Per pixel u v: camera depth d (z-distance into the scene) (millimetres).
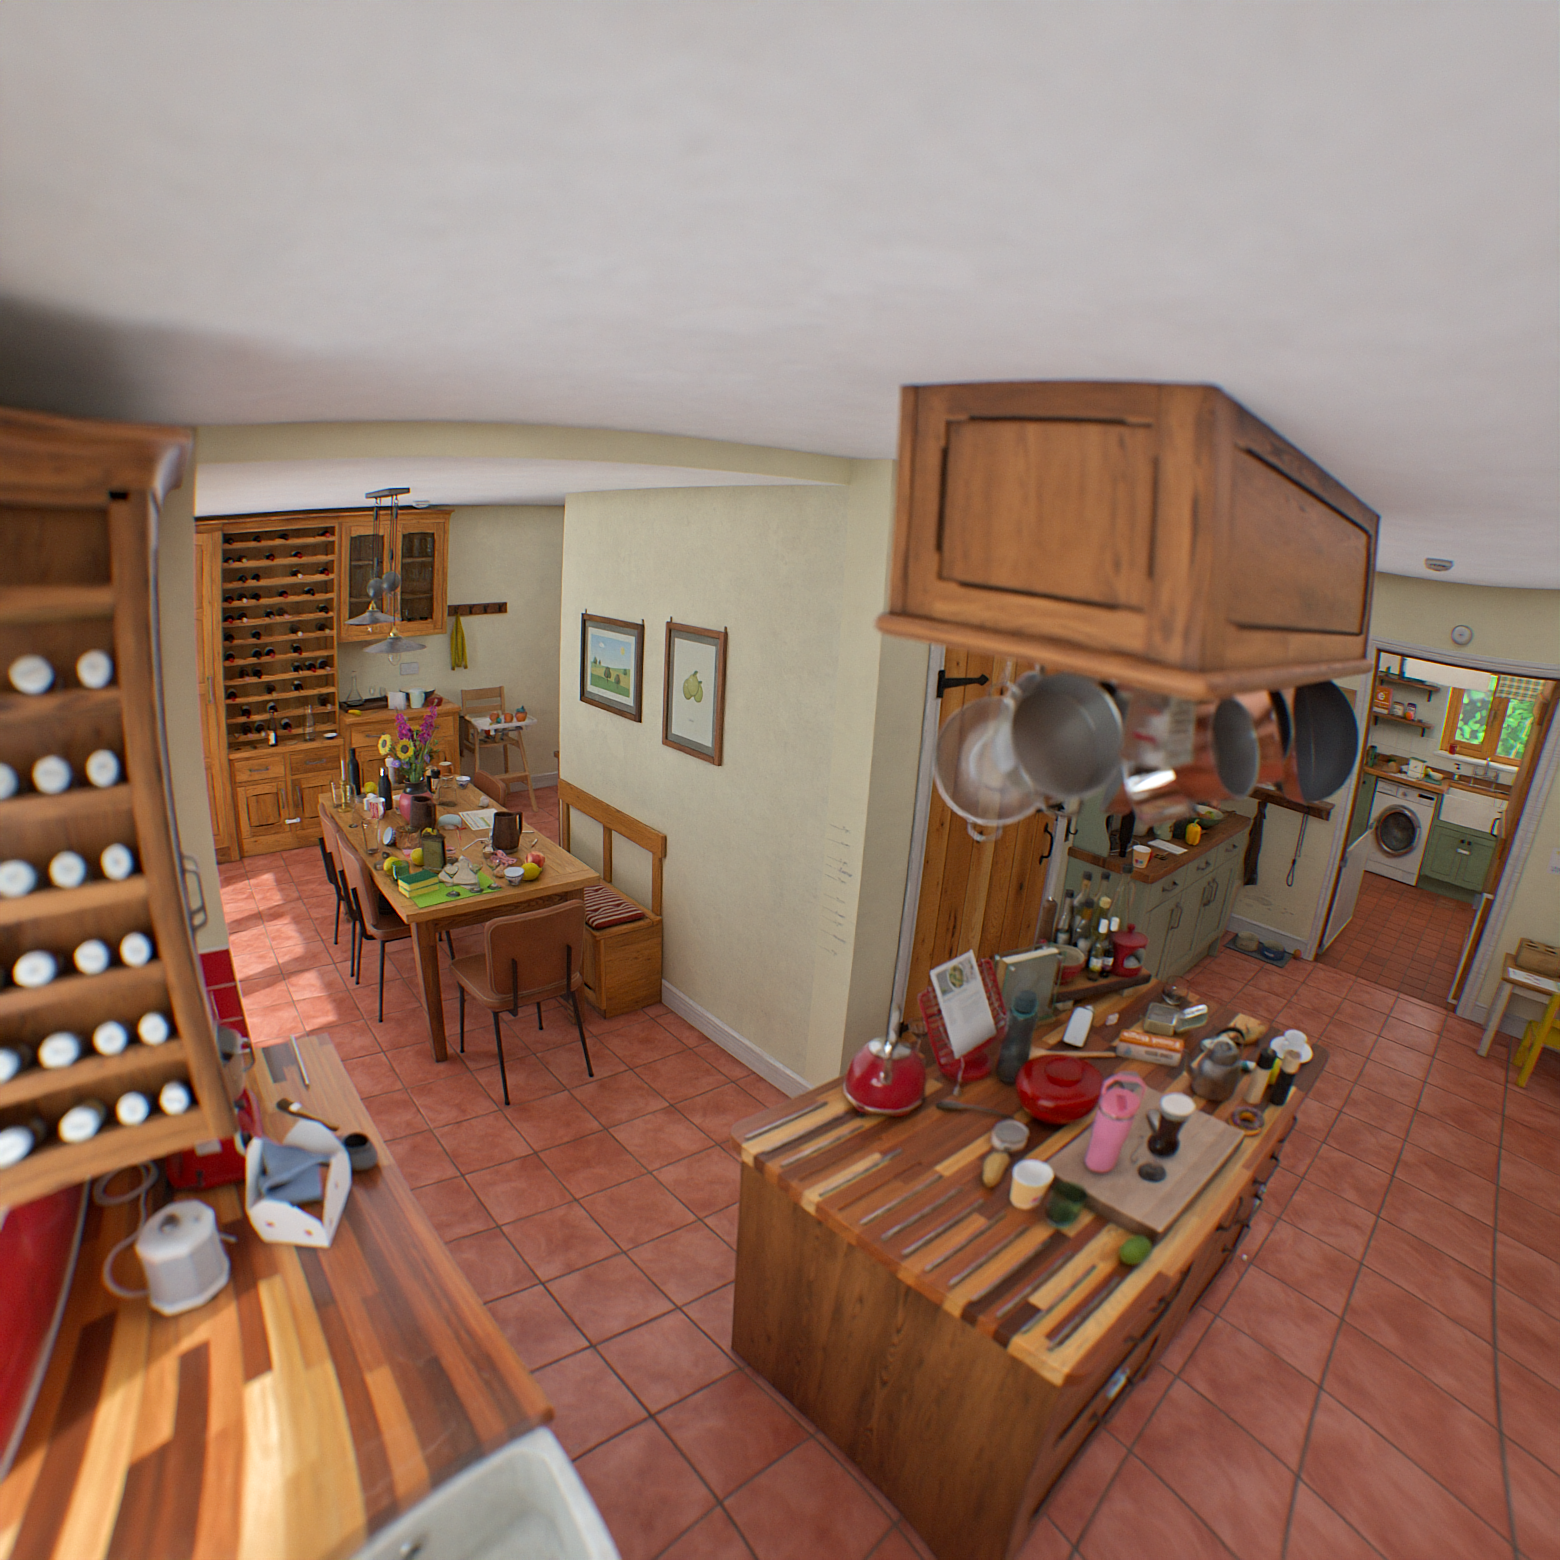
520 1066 3551
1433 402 789
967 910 3549
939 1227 1601
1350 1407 1902
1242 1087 2026
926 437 1345
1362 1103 3197
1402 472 1205
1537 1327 2185
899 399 1517
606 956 3926
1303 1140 2992
